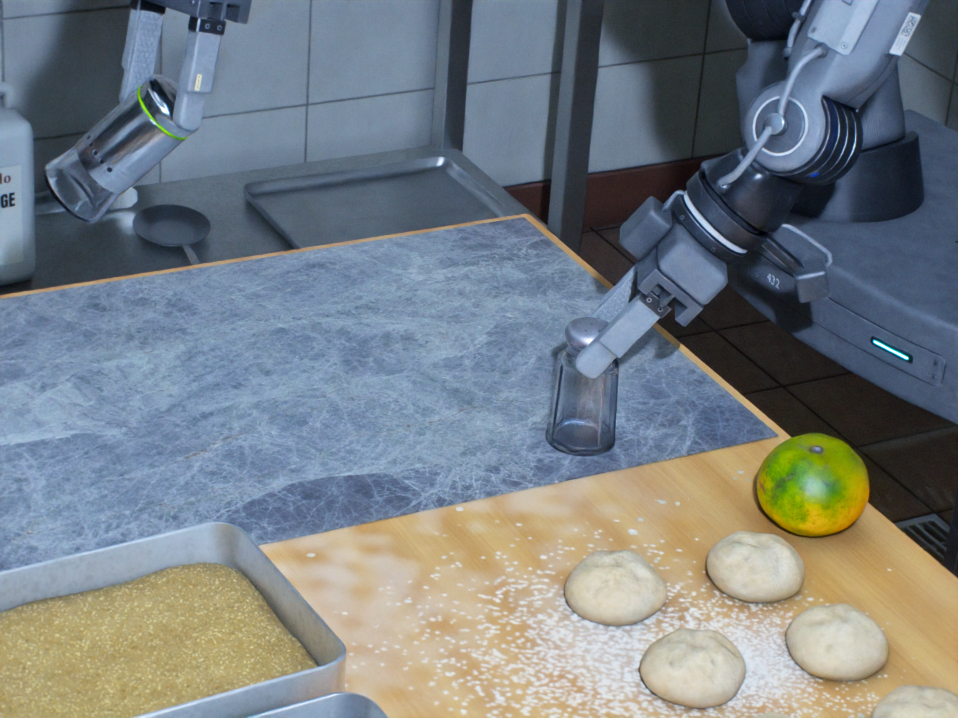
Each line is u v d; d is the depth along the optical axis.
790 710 1.587
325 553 1.712
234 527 1.642
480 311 2.050
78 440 1.821
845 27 1.707
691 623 1.666
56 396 1.876
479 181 3.952
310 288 2.066
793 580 1.690
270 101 3.942
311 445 1.838
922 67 4.330
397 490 1.790
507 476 1.818
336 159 3.990
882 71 1.726
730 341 4.002
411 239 2.163
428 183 3.925
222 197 3.832
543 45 4.138
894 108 2.079
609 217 4.360
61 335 1.963
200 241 3.689
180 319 2.001
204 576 1.626
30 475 1.773
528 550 1.733
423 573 1.698
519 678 1.597
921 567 1.749
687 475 1.840
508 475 1.819
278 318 2.014
